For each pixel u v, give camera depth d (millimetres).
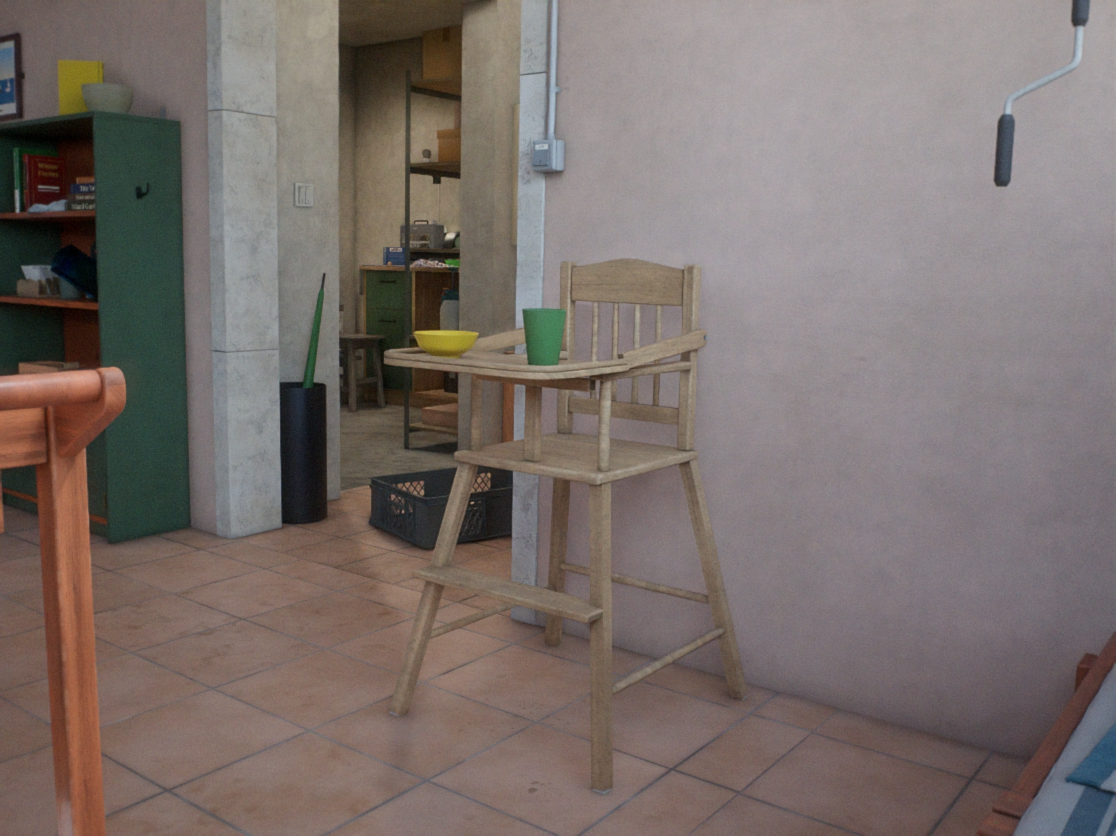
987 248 1971
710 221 2313
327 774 1907
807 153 2164
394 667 2422
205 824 1724
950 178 1998
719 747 2055
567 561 2650
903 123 2040
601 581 1899
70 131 3596
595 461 2037
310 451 3683
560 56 2504
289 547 3402
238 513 3491
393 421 6097
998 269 1963
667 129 2353
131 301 3352
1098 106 1832
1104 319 1863
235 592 2931
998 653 2036
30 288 3678
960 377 2026
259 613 2764
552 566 2497
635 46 2379
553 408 2627
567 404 2343
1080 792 1123
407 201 5042
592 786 1871
